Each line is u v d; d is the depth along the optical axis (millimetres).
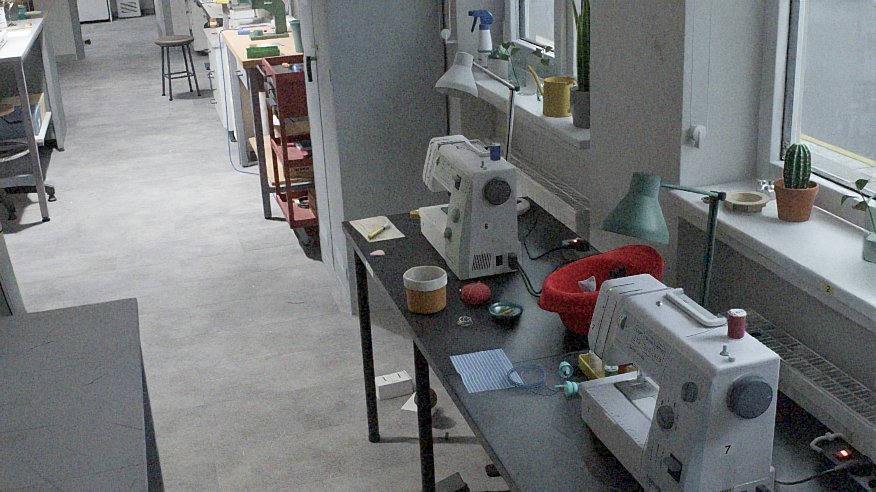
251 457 3252
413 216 3078
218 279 4708
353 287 4224
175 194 6012
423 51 3987
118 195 6049
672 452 1578
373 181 4101
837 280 1821
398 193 4148
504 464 1802
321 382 3712
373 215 4148
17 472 1359
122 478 1336
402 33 3940
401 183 4138
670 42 2308
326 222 4576
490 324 2354
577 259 2557
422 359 2470
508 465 1798
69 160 6881
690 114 2313
